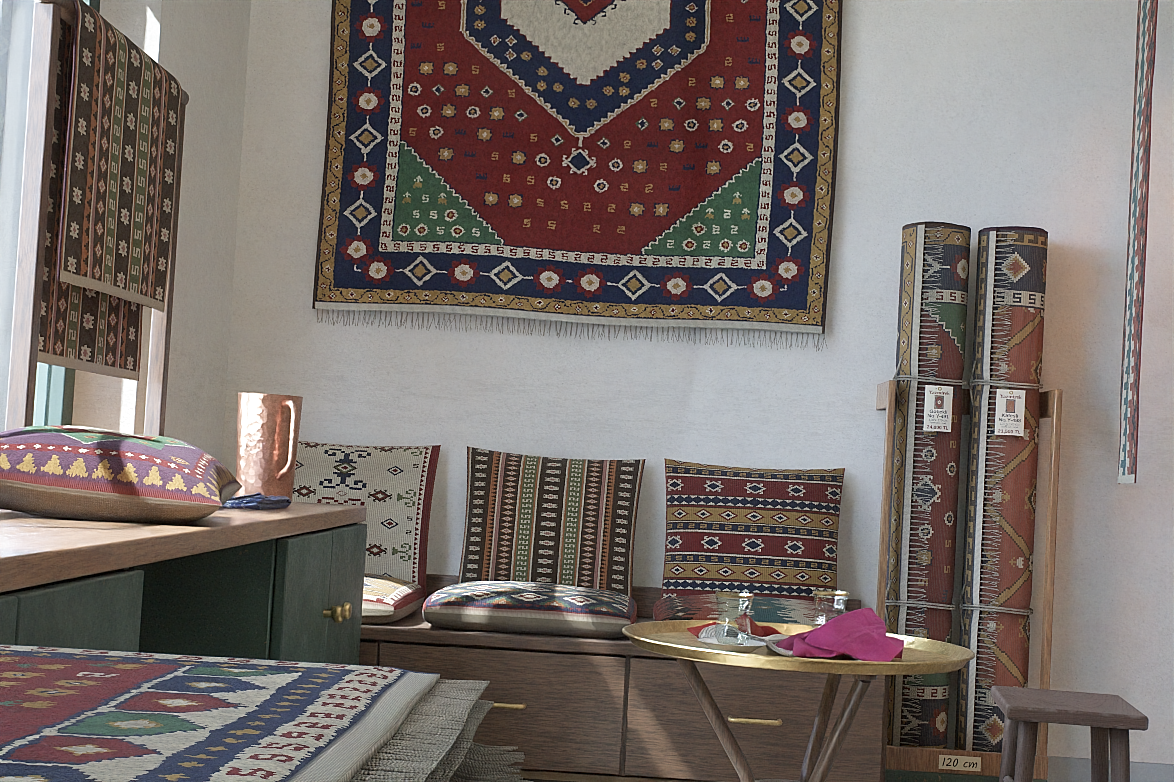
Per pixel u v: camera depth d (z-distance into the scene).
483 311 3.970
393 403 3.995
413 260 3.977
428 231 3.979
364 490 3.878
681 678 3.337
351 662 3.173
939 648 2.659
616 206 3.965
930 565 3.753
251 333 4.015
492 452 3.937
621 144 3.971
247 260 4.022
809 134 3.956
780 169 3.955
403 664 3.359
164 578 2.542
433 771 0.727
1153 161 3.954
